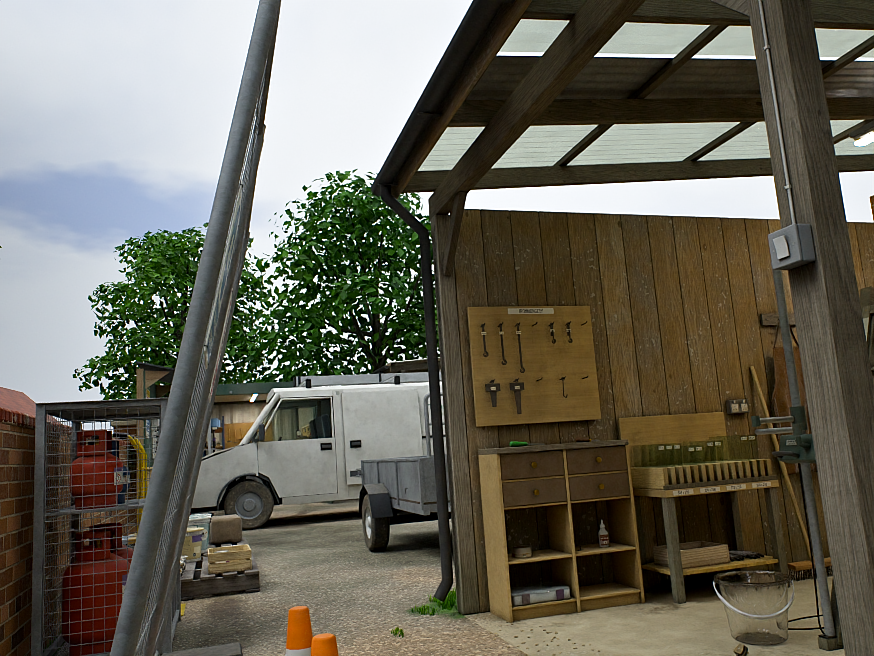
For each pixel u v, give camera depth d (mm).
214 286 1291
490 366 4251
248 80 1366
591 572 4256
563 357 4398
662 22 2834
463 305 4316
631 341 4604
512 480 3893
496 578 3918
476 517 4114
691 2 2845
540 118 3611
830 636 2938
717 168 5012
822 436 1609
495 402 4176
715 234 4939
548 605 3845
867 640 1507
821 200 1640
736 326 4857
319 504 14623
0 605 3121
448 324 4268
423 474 5852
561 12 2658
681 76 3757
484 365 4241
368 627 3872
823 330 1601
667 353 4665
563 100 3669
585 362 4435
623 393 4523
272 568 6265
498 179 4504
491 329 4293
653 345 4646
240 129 1344
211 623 4239
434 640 3513
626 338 4597
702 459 4555
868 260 5294
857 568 1527
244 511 10077
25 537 3549
